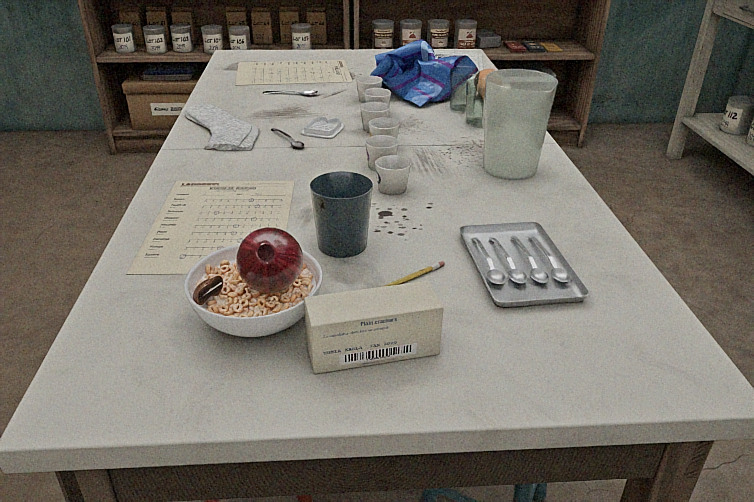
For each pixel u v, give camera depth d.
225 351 0.750
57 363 0.729
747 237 2.498
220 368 0.725
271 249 0.715
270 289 0.737
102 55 2.887
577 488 1.494
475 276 0.891
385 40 2.958
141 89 2.962
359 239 0.920
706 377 0.723
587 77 3.102
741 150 2.687
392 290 0.739
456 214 1.044
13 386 1.753
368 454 0.661
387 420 0.662
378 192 1.108
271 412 0.669
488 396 0.693
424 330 0.724
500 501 1.461
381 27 2.926
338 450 0.655
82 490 0.704
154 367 0.725
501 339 0.775
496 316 0.814
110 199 2.700
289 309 0.719
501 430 0.656
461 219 1.030
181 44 2.922
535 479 0.754
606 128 3.485
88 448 0.629
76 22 3.088
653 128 3.494
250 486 0.726
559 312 0.823
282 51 1.888
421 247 0.955
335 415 0.667
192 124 1.373
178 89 2.974
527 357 0.748
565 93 3.398
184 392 0.692
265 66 1.750
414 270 0.902
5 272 2.225
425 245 0.960
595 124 3.535
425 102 1.476
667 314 0.822
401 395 0.693
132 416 0.662
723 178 2.958
